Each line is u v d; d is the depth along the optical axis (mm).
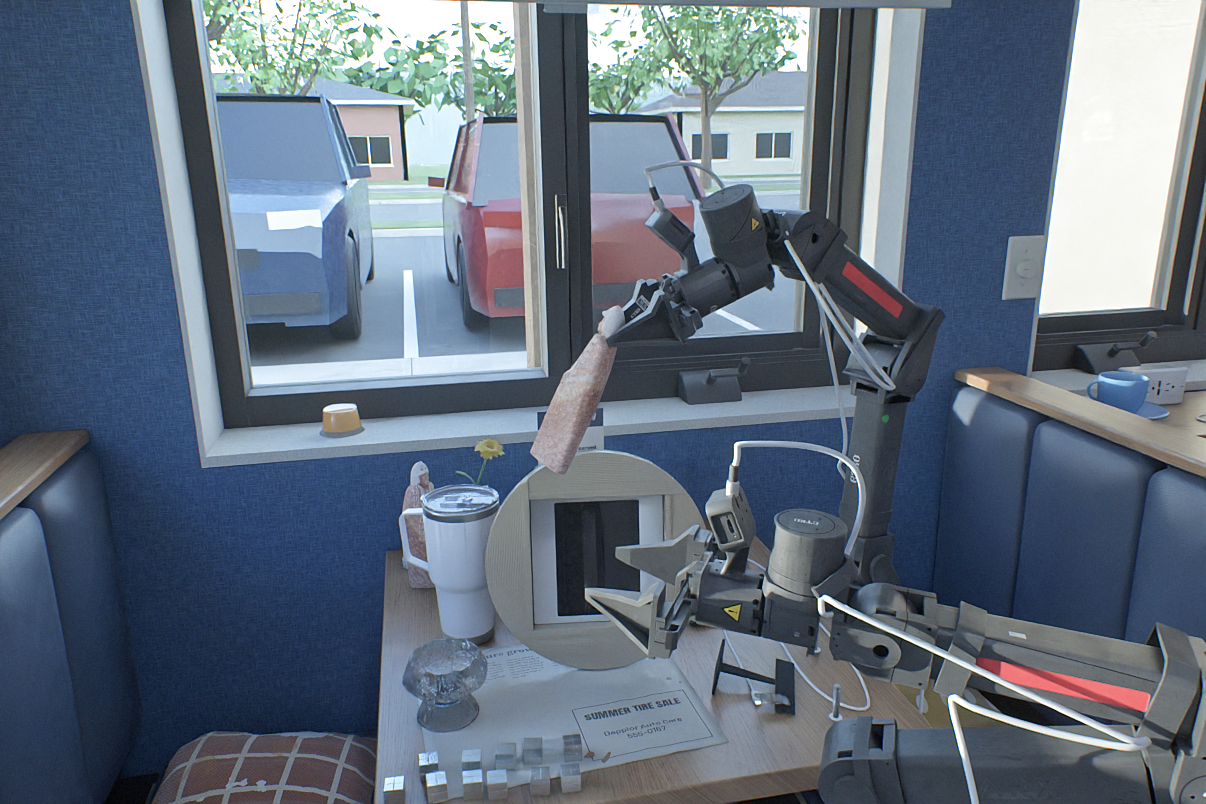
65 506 1209
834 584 748
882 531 1204
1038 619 1441
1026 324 1671
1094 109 1761
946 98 1523
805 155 1661
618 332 976
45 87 1243
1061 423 1404
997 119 1552
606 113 1564
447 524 1149
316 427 1559
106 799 1442
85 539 1252
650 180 962
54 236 1292
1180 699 681
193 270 1423
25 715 1049
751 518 803
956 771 757
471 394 1635
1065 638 728
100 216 1298
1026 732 767
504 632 1251
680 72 1573
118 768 1343
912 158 1537
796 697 1095
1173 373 1677
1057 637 729
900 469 1697
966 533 1612
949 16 1487
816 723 1046
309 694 1560
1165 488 1193
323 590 1516
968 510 1601
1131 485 1252
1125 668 694
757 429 1611
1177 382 1685
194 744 1364
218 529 1451
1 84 1232
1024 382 1555
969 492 1594
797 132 1646
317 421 1588
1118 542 1280
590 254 1647
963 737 726
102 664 1289
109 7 1235
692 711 1069
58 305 1316
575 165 1573
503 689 1116
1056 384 1773
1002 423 1503
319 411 1584
